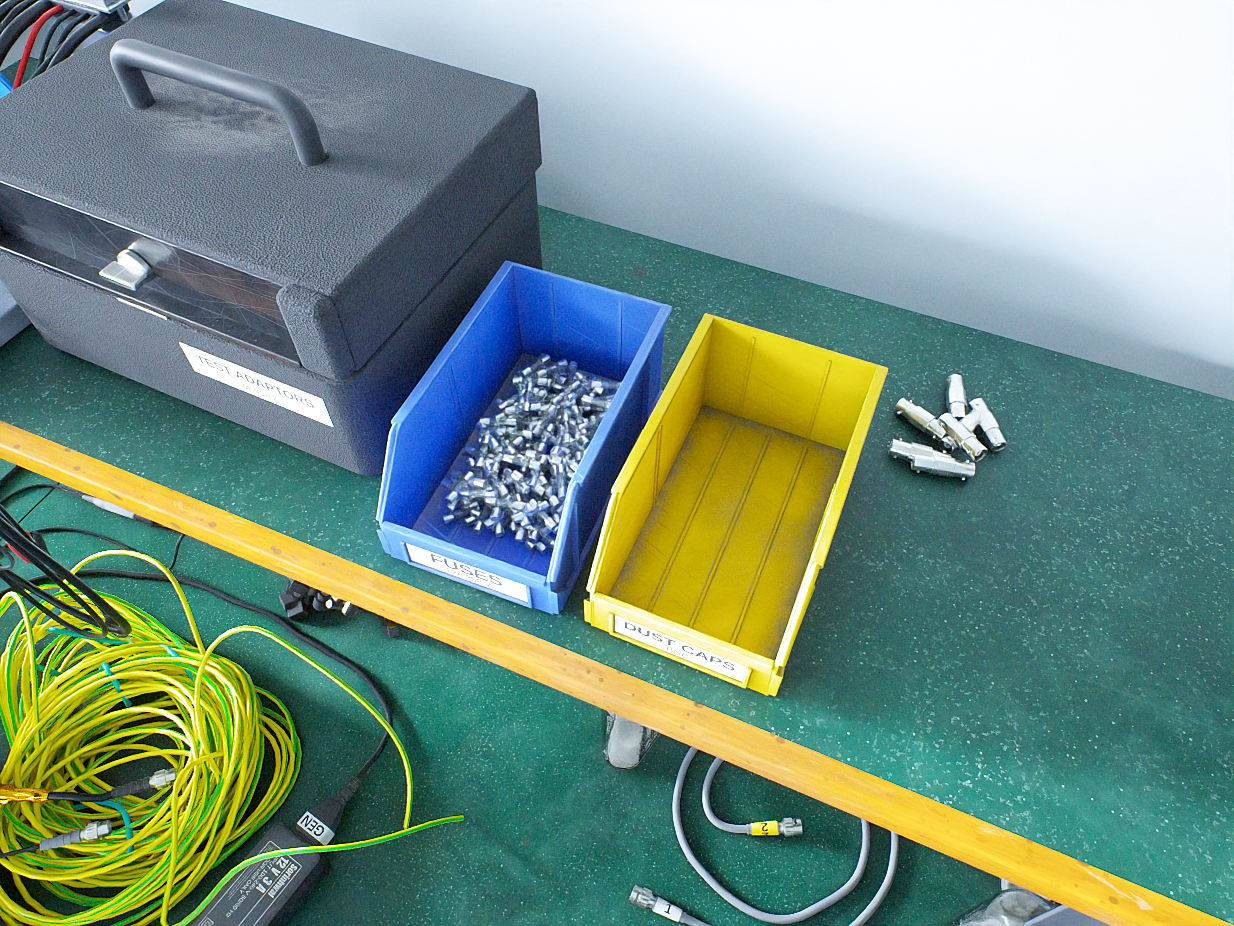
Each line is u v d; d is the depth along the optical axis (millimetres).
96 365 539
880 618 445
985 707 418
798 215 615
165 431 509
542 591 425
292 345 430
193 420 515
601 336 510
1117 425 525
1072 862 377
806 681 424
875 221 595
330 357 404
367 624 854
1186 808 392
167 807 696
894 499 489
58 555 895
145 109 469
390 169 442
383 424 463
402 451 431
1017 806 390
